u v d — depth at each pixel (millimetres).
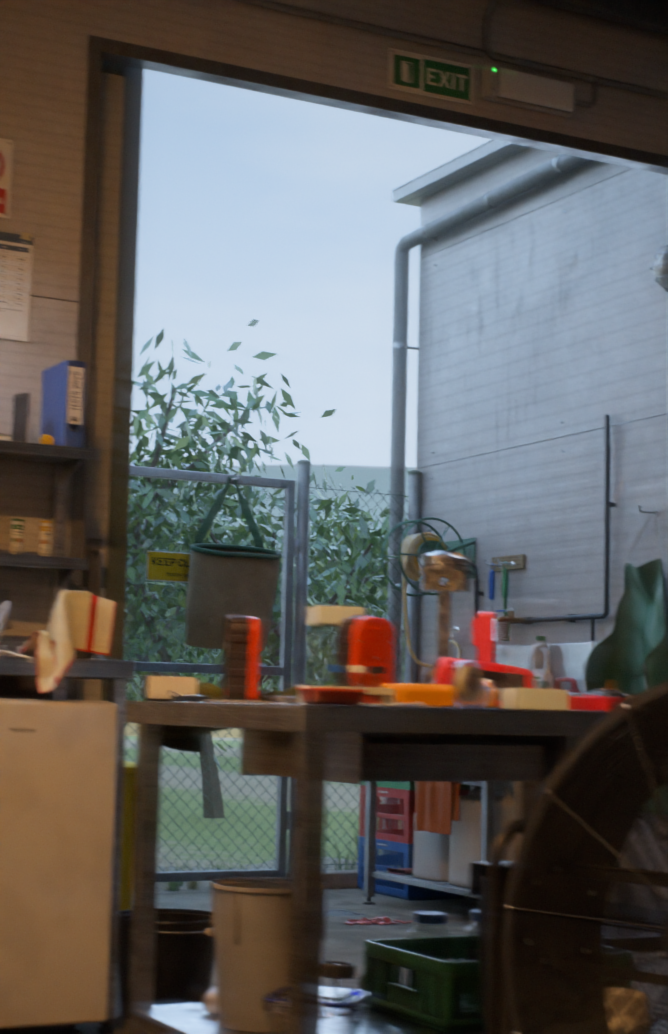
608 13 5687
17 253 4790
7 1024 3996
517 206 7471
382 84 5397
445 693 2857
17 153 4821
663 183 6573
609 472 6701
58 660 4116
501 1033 2823
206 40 5125
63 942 4074
